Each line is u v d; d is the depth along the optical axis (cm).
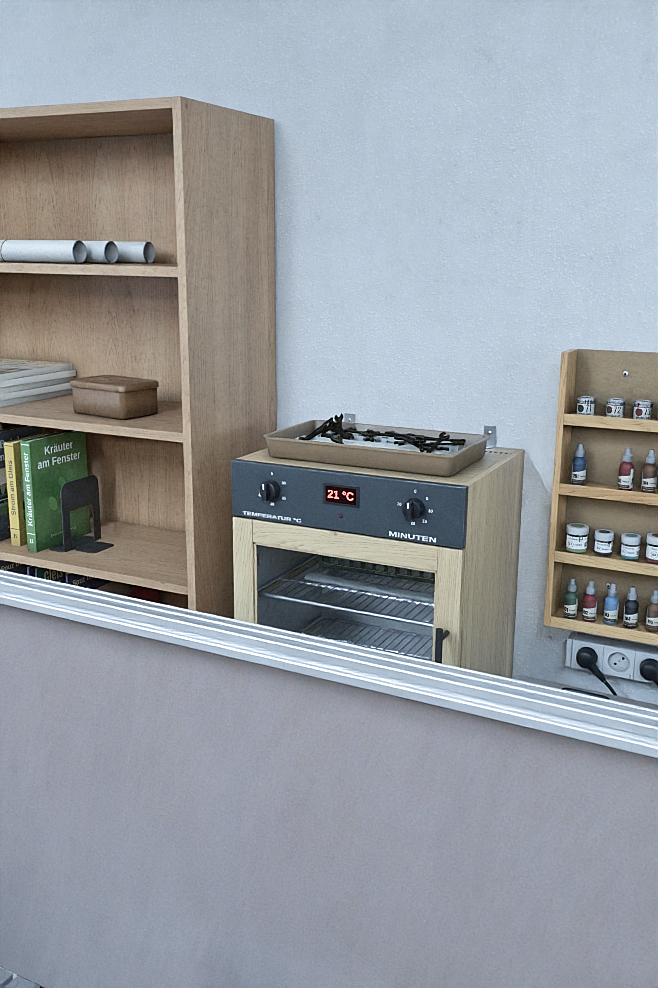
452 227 181.6
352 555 165.7
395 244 187.3
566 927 98.6
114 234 212.9
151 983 129.8
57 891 134.9
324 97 187.3
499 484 171.2
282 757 111.3
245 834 116.4
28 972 141.7
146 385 194.4
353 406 198.7
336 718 106.6
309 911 114.2
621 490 170.2
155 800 122.3
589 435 177.8
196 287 173.8
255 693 111.2
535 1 167.0
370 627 204.6
